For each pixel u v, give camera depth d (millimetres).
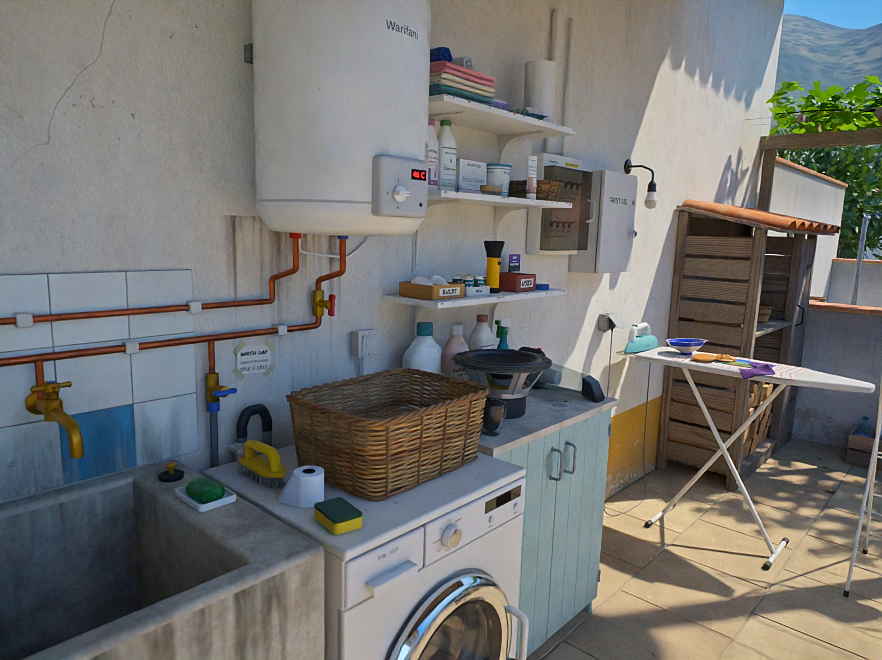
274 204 1354
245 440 1610
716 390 3573
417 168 1378
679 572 2696
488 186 1949
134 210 1367
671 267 3650
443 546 1370
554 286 2710
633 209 2844
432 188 1850
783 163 5047
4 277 1196
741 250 3404
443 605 1336
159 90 1372
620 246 2797
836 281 7113
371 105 1297
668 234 3553
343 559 1157
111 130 1311
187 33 1400
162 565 1321
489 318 2389
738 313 3449
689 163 3642
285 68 1287
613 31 2793
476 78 1822
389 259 1957
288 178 1322
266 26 1304
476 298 1933
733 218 3364
